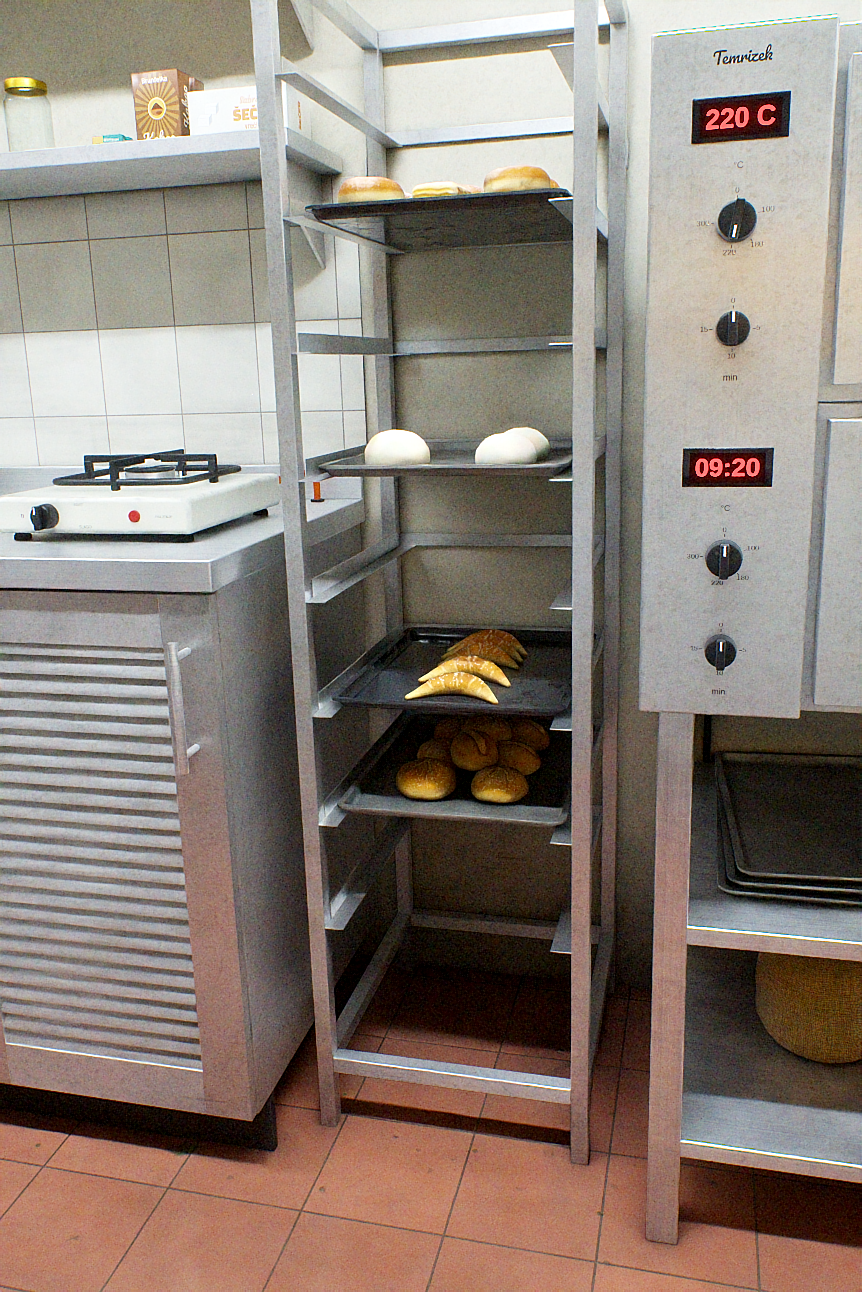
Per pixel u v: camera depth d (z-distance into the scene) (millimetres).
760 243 1043
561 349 1725
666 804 1248
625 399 1719
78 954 1508
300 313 1808
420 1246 1403
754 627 1135
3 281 1927
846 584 1097
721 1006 1636
